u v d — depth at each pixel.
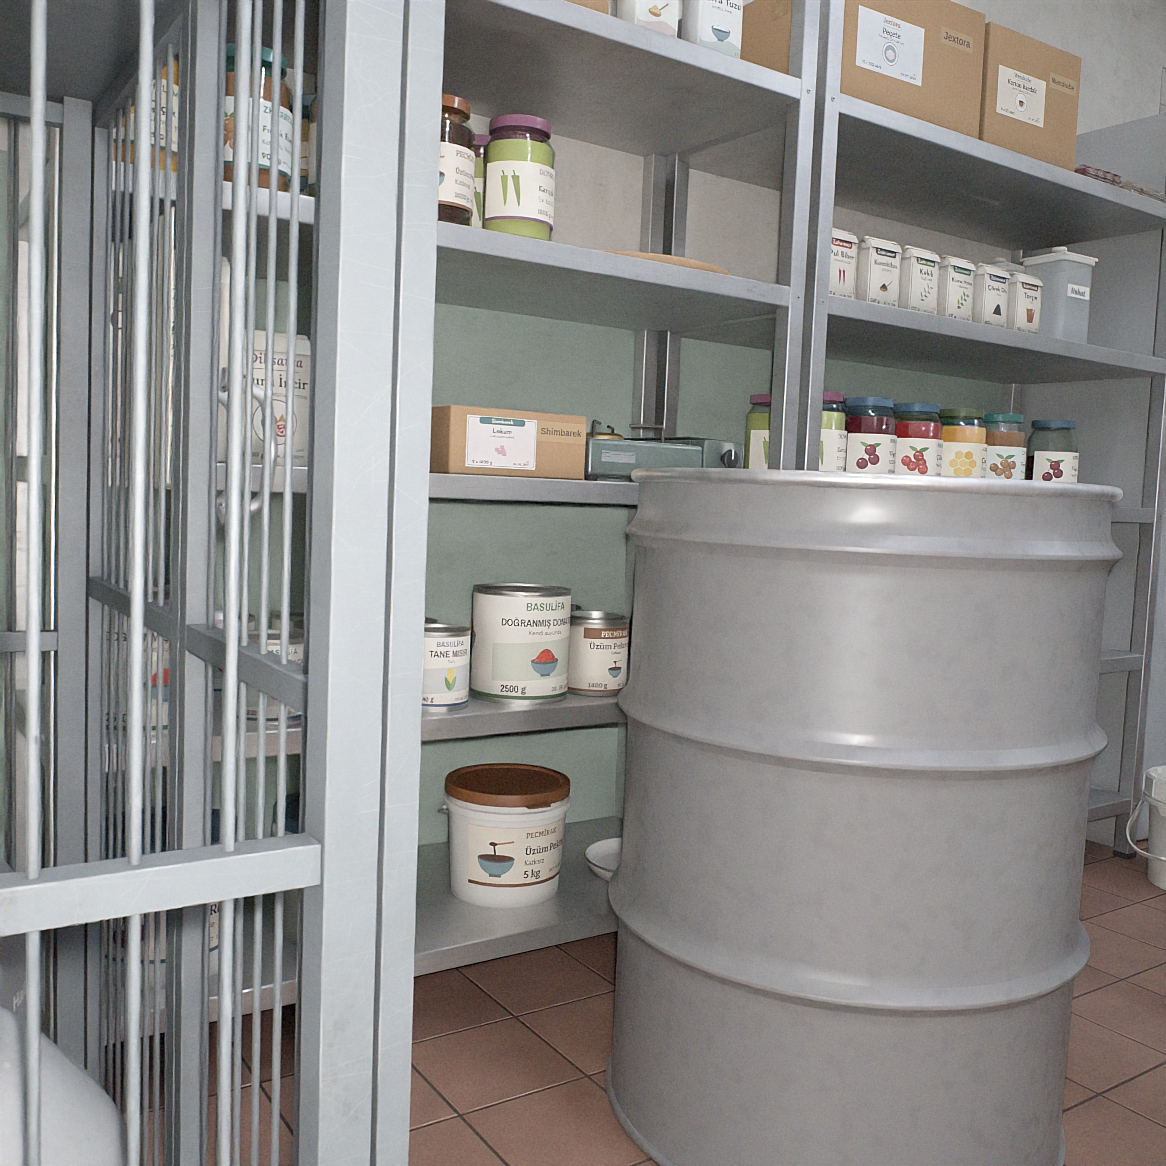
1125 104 3.170
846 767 1.215
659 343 2.312
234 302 0.536
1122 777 2.688
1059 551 1.225
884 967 1.235
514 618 1.709
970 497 1.198
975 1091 1.262
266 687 0.754
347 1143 0.593
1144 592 2.640
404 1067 0.611
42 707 1.551
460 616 2.117
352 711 0.574
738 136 2.108
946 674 1.211
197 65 0.896
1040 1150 1.338
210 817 0.914
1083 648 1.294
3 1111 0.614
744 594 1.270
